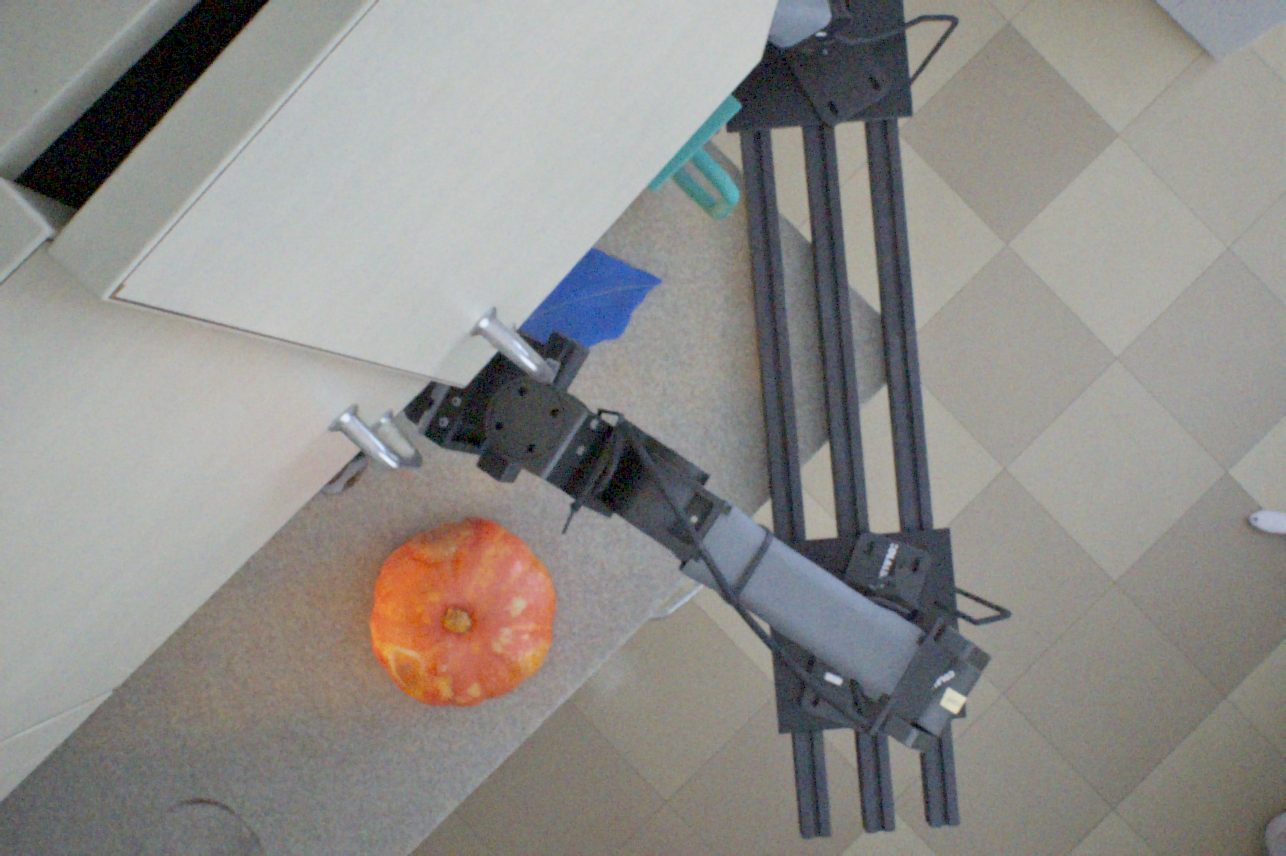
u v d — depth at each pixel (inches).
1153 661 98.16
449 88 18.28
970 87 98.86
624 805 97.97
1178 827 97.96
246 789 62.70
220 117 14.00
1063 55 98.90
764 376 61.83
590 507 43.82
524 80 21.08
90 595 28.43
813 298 63.10
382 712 62.76
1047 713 98.10
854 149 98.78
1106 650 98.18
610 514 45.56
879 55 61.84
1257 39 98.93
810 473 98.38
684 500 43.27
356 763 62.72
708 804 97.97
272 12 14.01
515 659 59.29
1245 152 98.79
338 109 15.49
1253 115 98.84
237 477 30.51
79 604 28.30
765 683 98.12
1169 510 98.35
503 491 62.94
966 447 98.42
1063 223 98.70
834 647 43.28
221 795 62.69
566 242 36.67
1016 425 98.45
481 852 97.90
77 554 24.95
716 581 42.77
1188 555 98.29
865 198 98.72
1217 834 97.96
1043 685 98.13
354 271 21.20
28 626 26.38
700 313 63.08
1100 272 98.64
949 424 98.44
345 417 34.11
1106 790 98.01
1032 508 98.35
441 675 59.03
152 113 29.64
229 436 26.86
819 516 98.33
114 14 13.85
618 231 63.15
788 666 42.84
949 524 98.32
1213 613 98.23
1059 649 98.17
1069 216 98.71
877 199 61.97
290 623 62.83
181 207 14.01
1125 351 98.54
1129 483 98.38
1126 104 98.85
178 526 29.77
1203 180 98.76
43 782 62.70
